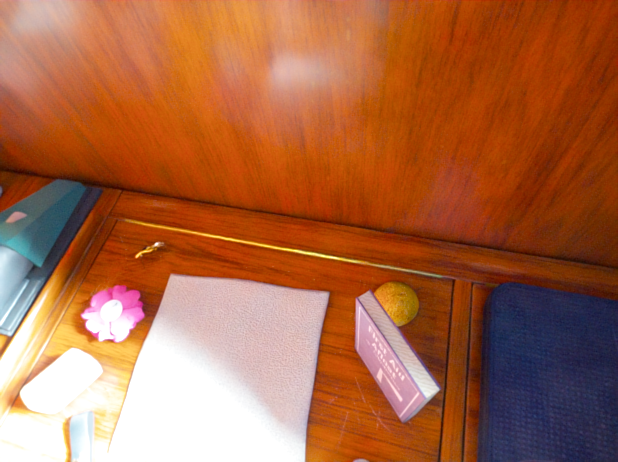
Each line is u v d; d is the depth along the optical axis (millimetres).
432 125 501
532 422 508
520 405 520
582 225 589
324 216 744
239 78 515
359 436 563
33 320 685
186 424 592
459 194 599
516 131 478
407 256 699
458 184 581
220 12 442
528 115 455
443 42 408
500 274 665
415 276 678
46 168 858
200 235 765
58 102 652
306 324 649
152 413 603
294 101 524
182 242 761
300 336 640
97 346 671
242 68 500
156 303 701
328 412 583
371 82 470
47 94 641
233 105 558
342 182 644
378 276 685
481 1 367
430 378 401
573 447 488
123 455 582
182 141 658
